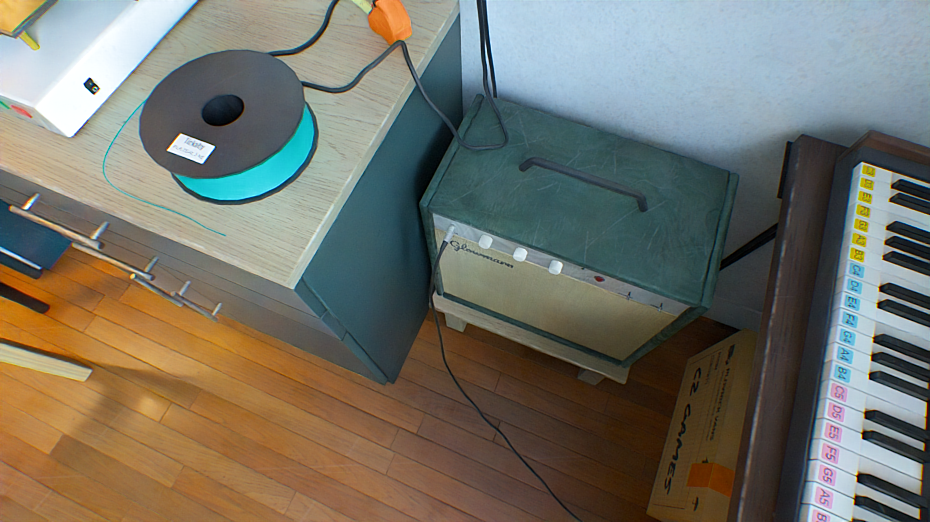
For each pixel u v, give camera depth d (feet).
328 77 2.259
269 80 1.986
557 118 2.686
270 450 3.984
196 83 1.983
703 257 2.330
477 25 2.642
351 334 2.731
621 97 2.682
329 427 4.054
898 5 1.797
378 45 2.341
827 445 1.606
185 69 2.015
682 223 2.407
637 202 2.393
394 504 3.812
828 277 1.924
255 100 1.942
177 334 4.398
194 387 4.200
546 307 3.108
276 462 3.946
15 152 2.099
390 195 2.534
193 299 3.984
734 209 3.105
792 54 2.109
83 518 3.789
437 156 3.062
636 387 4.166
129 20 2.144
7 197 2.970
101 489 3.873
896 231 1.923
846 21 1.913
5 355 3.483
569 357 3.554
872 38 1.929
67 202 2.229
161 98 1.952
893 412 1.647
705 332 4.360
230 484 3.881
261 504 3.821
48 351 4.078
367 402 4.136
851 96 2.166
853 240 1.916
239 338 4.377
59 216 2.774
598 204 2.457
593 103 2.800
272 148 1.844
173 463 3.949
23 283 4.618
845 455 1.593
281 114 1.912
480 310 3.611
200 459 3.960
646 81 2.527
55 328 4.431
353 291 2.520
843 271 1.875
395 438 4.015
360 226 2.307
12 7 1.970
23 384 4.223
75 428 4.068
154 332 4.408
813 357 1.805
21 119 2.113
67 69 1.989
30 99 1.923
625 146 2.603
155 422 4.083
